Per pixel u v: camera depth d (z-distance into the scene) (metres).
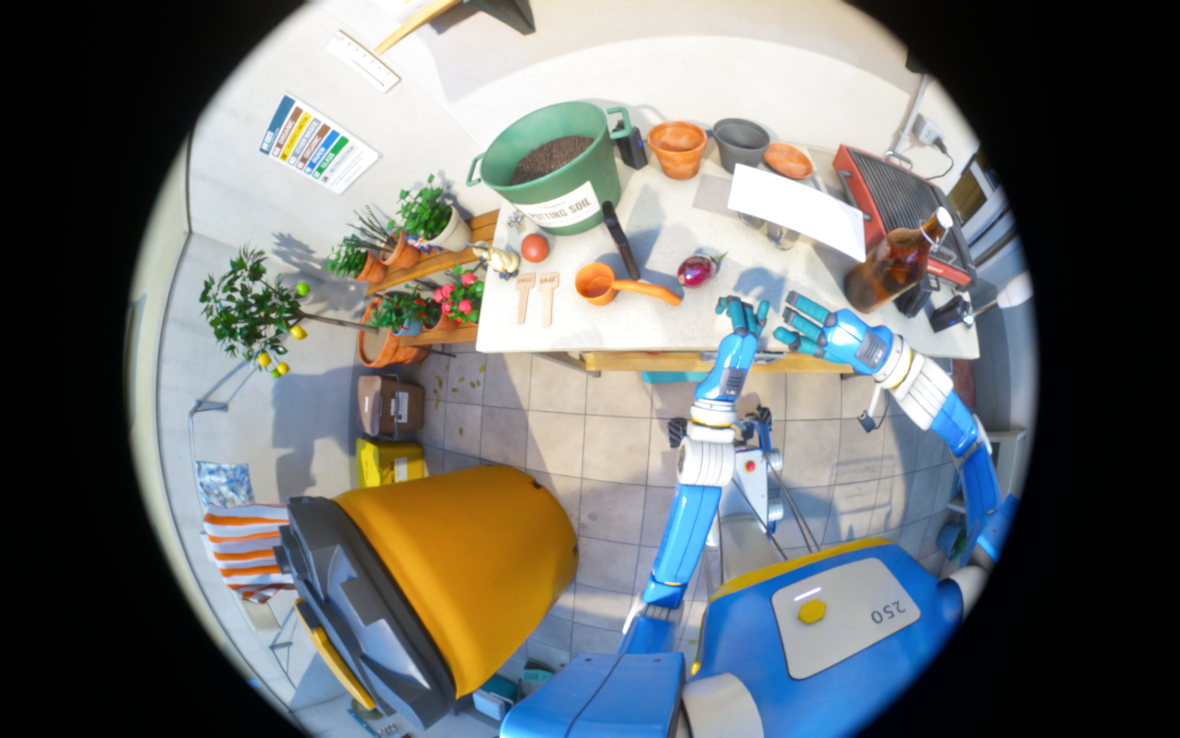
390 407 1.519
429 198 0.709
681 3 0.155
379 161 0.549
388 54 0.213
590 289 0.535
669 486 1.215
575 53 0.314
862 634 0.066
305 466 1.169
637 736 0.053
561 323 0.550
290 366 1.124
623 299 0.513
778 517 0.793
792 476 1.012
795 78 0.234
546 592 0.935
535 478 1.451
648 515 1.225
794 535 0.947
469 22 0.202
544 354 0.842
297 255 0.939
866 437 0.878
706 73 0.317
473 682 0.450
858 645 0.058
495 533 0.901
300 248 0.886
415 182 0.686
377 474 1.366
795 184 0.313
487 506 1.009
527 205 0.452
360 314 1.648
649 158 0.537
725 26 0.180
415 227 0.694
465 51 0.276
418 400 1.764
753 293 0.431
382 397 1.462
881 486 0.785
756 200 0.337
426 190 0.671
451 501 0.918
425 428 1.791
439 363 1.812
